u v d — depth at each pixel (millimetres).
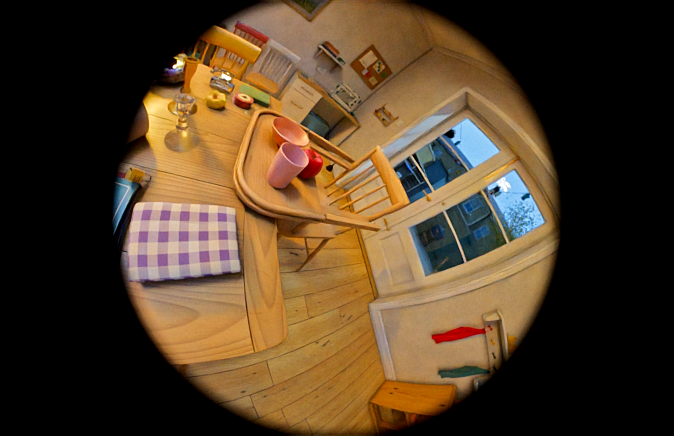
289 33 906
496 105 690
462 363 600
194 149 202
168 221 116
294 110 1509
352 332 1082
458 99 993
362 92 1851
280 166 250
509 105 591
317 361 741
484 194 970
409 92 1421
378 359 1081
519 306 458
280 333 187
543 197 522
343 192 2148
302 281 1031
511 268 582
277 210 262
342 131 2182
